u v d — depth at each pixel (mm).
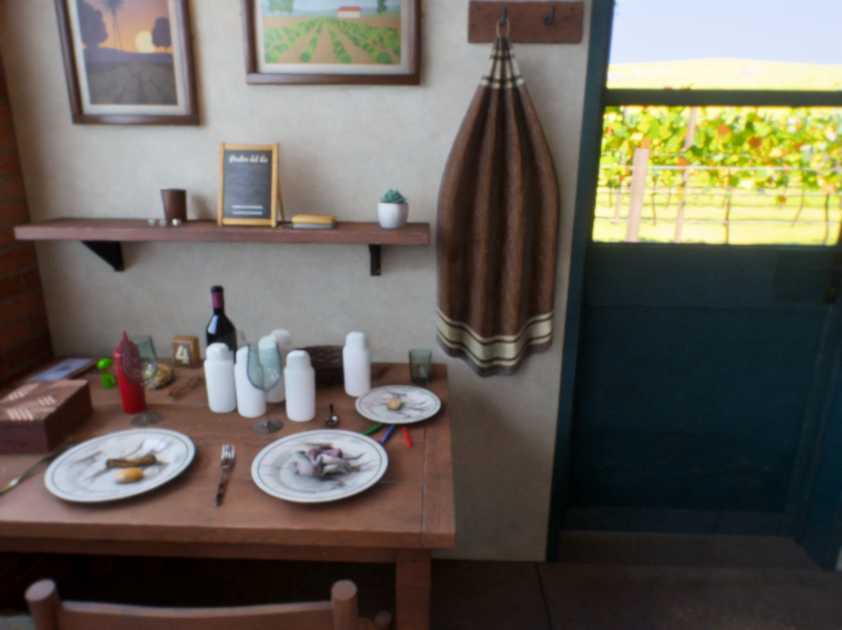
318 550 1128
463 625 1783
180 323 1844
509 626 1780
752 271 1902
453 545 1040
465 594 1903
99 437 1342
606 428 2095
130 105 1654
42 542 1143
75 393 1378
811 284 1908
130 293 1823
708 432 2087
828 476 2003
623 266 1911
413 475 1204
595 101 1621
